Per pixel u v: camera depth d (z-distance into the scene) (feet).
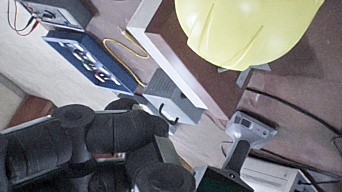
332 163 4.485
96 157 24.889
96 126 0.608
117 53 4.590
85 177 0.636
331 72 3.133
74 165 0.650
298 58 3.171
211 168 4.181
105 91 17.025
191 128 5.551
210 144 5.750
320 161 4.581
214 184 4.147
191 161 6.895
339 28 2.699
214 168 4.185
